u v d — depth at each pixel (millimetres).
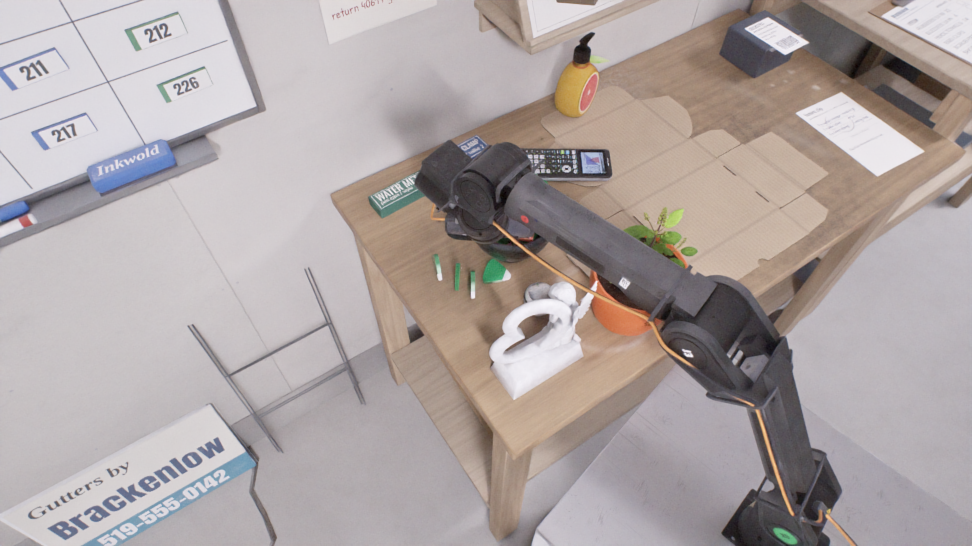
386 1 988
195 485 1594
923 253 2090
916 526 828
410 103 1172
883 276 2036
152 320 1184
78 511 1427
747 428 907
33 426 1200
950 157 1256
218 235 1130
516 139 1291
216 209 1087
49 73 771
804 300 1723
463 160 741
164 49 835
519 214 669
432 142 1281
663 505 845
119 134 882
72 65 785
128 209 988
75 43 770
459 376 981
